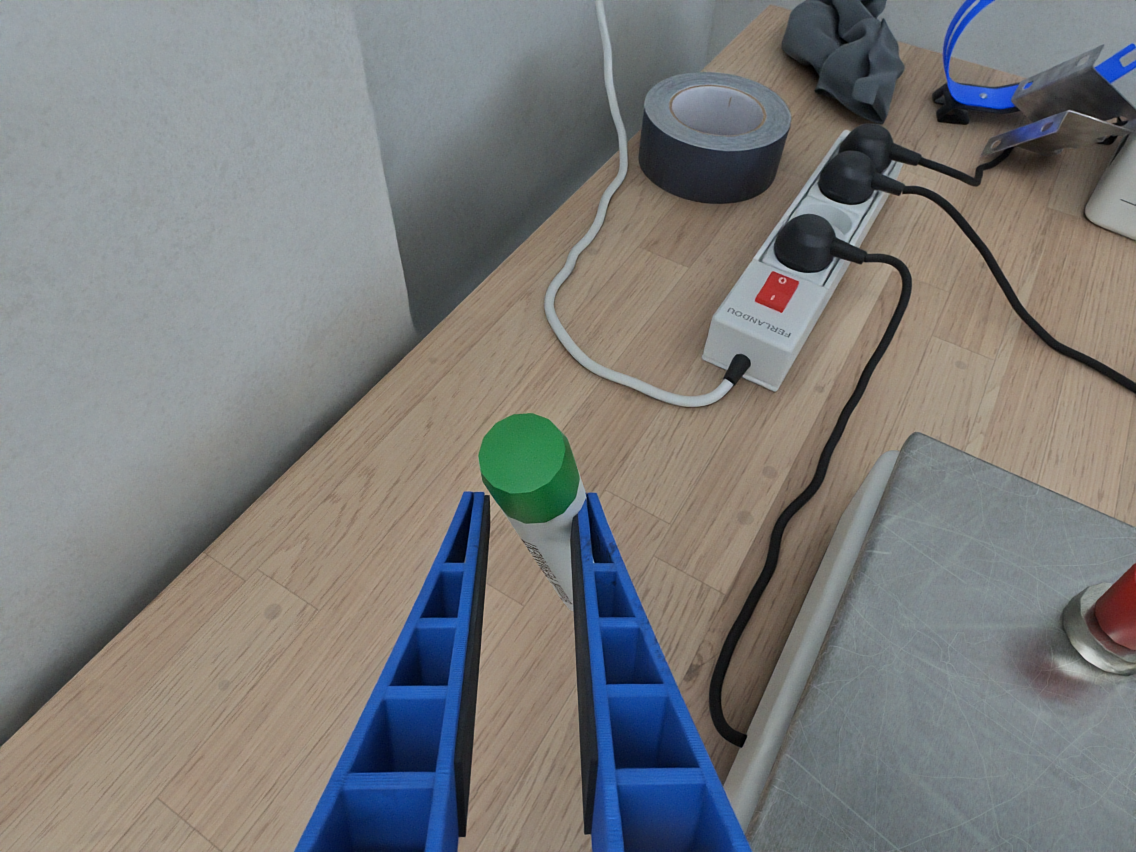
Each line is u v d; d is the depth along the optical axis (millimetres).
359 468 444
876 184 547
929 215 621
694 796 88
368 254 452
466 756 95
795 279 501
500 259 857
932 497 314
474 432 463
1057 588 290
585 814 96
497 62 684
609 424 472
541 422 124
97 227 296
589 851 326
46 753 341
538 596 398
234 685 363
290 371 436
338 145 391
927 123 710
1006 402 497
